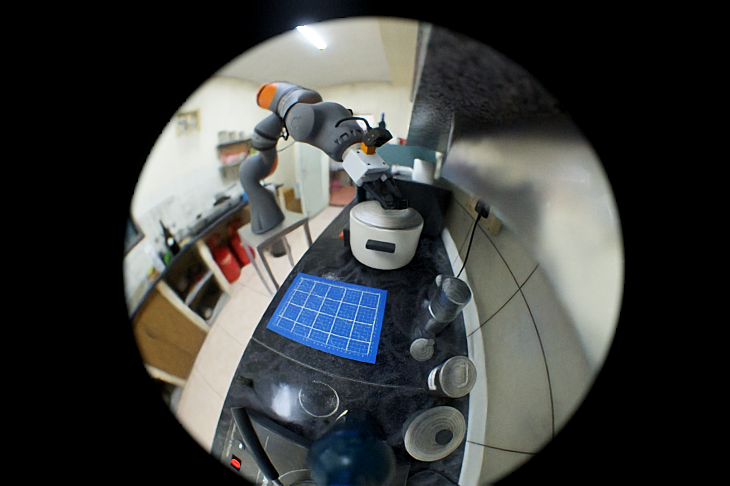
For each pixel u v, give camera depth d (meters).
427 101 0.096
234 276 1.329
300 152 1.575
